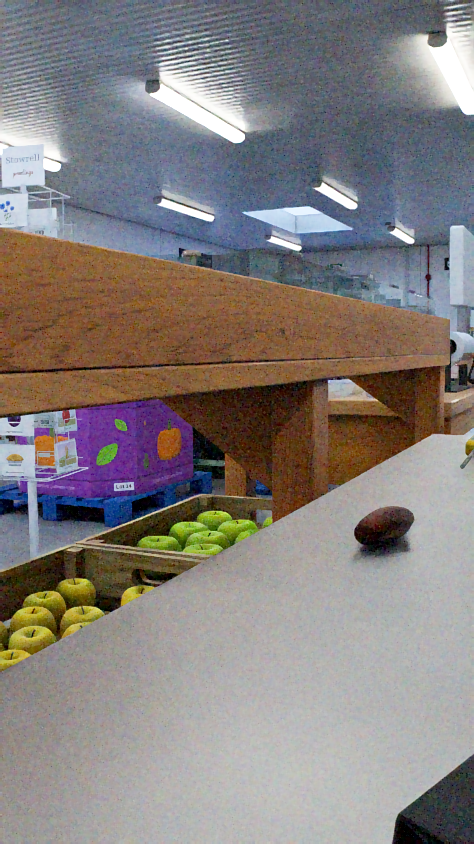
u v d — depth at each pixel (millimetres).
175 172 8306
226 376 595
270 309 673
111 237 10952
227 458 1871
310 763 202
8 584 1185
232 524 1597
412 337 1216
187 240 13016
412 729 220
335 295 844
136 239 11557
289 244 13701
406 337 1176
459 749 208
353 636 293
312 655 276
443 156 7658
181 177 8552
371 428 1726
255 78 5416
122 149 7315
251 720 227
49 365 399
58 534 4277
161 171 8250
